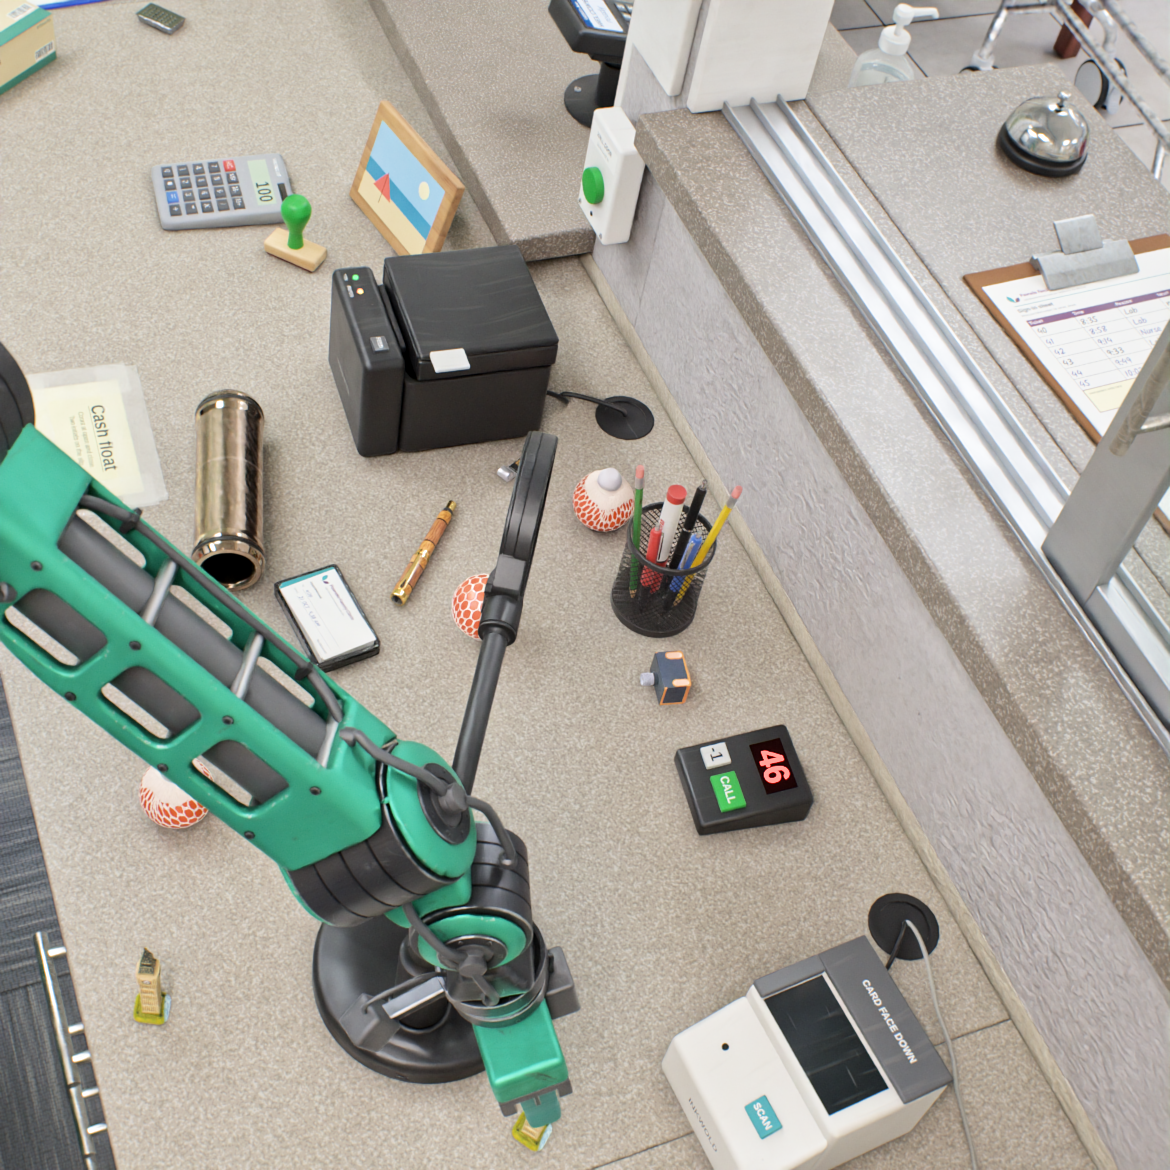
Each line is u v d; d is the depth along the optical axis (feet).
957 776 4.430
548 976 3.407
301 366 5.528
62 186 5.910
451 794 2.878
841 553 4.758
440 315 5.128
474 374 5.154
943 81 5.357
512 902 3.052
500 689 4.833
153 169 5.977
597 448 5.492
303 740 2.798
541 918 4.394
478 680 3.632
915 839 4.706
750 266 4.639
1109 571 3.886
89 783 4.449
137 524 2.711
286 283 5.767
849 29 11.796
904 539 4.121
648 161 5.018
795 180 4.893
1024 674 3.865
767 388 4.963
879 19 11.936
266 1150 3.915
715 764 4.663
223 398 5.096
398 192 5.858
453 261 5.292
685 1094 4.059
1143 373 3.615
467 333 5.096
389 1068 4.020
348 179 6.163
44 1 6.543
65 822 4.367
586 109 6.287
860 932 4.507
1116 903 3.628
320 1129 3.964
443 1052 4.037
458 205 5.679
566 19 5.938
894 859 4.668
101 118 6.175
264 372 5.487
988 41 11.003
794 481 4.928
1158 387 3.387
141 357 5.448
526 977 3.233
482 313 5.161
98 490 2.685
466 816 2.950
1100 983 4.025
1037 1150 4.193
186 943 4.207
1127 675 3.891
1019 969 4.345
